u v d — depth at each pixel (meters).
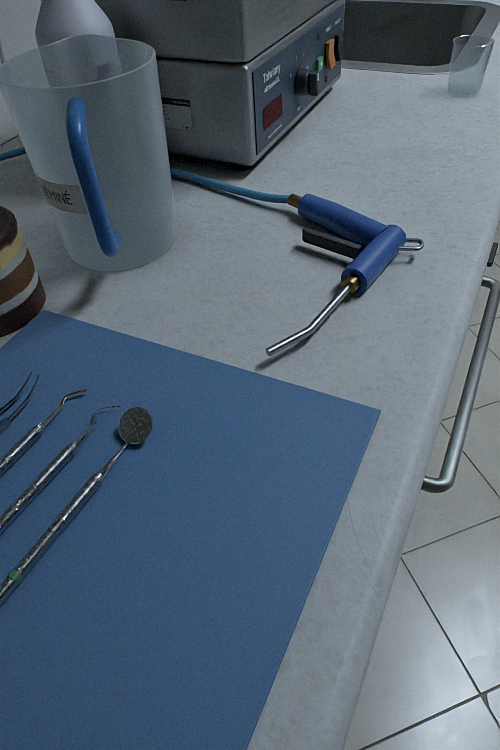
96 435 0.346
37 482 0.315
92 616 0.266
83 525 0.302
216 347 0.402
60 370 0.390
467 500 1.299
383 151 0.616
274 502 0.305
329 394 0.363
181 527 0.297
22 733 0.233
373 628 0.262
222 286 0.454
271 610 0.263
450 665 1.051
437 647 1.076
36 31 0.483
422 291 0.434
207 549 0.287
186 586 0.274
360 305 0.426
